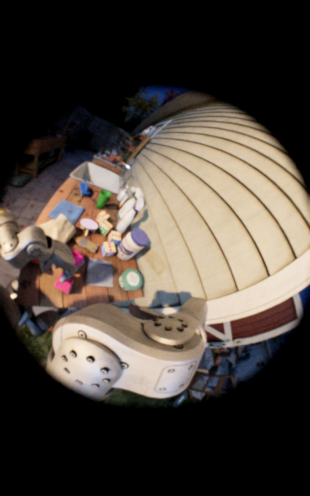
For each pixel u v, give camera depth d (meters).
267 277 0.142
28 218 0.553
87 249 0.389
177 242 0.409
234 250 0.236
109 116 1.404
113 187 1.063
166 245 0.443
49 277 0.217
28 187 0.529
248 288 0.177
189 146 0.393
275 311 0.347
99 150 2.865
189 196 0.379
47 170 0.859
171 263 0.408
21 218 0.457
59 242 0.169
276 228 0.133
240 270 0.212
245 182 0.196
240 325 0.614
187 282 0.344
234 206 0.238
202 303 0.104
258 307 0.136
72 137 1.079
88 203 0.512
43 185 0.788
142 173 0.784
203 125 0.285
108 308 0.055
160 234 0.480
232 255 0.238
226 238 0.259
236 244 0.234
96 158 0.914
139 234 0.429
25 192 0.489
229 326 0.705
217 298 0.242
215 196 0.299
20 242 0.060
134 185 0.844
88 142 2.213
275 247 0.134
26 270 0.147
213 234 0.302
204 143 0.306
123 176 1.298
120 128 2.132
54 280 0.228
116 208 0.694
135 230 0.422
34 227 0.087
